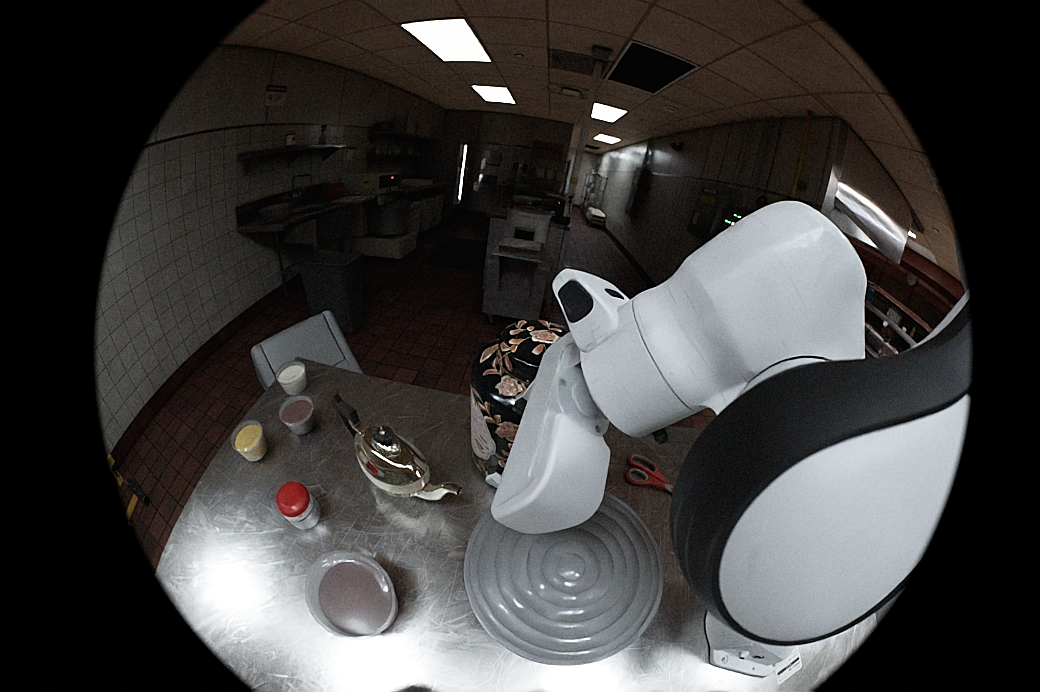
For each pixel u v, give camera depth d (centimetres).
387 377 186.6
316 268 179.5
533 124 541.6
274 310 221.3
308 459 41.8
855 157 92.0
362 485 41.5
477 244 466.4
